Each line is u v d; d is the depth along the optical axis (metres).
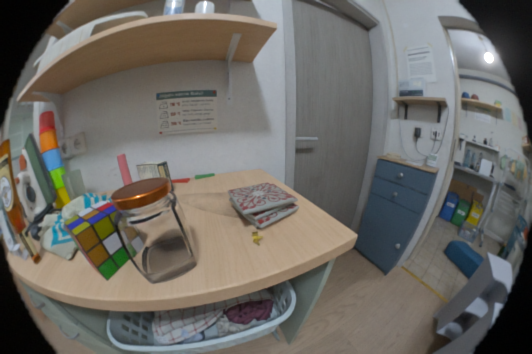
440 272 0.642
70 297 0.054
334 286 0.851
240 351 0.487
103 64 0.197
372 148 0.944
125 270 0.121
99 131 0.314
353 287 0.812
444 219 1.258
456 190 1.209
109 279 0.101
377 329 0.486
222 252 0.171
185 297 0.111
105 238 0.109
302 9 0.495
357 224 1.172
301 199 0.309
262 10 0.353
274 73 0.476
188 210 0.269
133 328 0.239
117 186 0.399
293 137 0.599
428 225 0.748
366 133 0.926
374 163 0.951
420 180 0.591
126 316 0.266
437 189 0.598
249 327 0.387
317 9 0.506
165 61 0.323
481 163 0.665
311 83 0.688
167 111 0.393
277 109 0.533
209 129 0.466
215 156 0.511
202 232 0.207
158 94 0.356
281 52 0.451
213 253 0.168
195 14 0.173
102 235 0.105
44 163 0.157
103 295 0.080
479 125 0.662
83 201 0.191
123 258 0.128
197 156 0.487
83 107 0.253
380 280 0.807
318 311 0.695
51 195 0.170
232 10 0.323
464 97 0.708
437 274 0.642
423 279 0.669
